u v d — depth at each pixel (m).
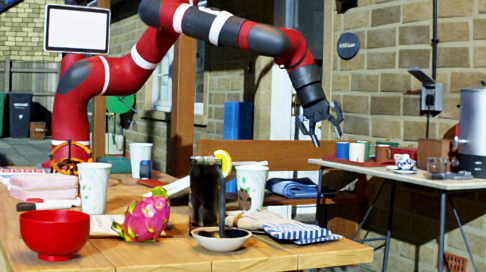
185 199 1.802
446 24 3.498
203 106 6.713
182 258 1.137
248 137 5.647
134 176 2.226
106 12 2.362
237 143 3.785
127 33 9.406
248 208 1.586
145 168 2.126
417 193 3.739
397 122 3.910
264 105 5.581
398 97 3.902
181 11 1.918
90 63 2.228
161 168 7.945
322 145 4.010
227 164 1.316
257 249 1.226
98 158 2.414
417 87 3.739
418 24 3.721
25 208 1.508
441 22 3.536
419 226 3.715
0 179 1.992
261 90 5.560
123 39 9.598
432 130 3.621
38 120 16.080
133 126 9.060
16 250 1.126
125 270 1.063
